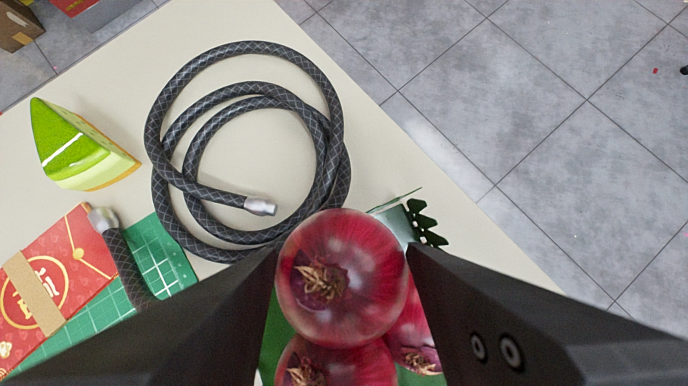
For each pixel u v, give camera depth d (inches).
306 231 5.17
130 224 10.13
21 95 46.35
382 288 4.58
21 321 9.20
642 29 44.93
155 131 10.03
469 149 41.32
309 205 9.50
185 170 9.95
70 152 9.14
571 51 44.48
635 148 40.43
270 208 9.41
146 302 6.99
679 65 43.22
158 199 9.72
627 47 44.28
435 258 3.98
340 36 46.73
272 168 10.43
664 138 40.62
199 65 11.12
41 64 47.64
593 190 39.25
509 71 44.06
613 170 39.80
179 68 11.60
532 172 40.17
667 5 45.80
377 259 4.71
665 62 43.43
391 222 9.76
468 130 42.02
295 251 4.97
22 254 9.70
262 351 8.96
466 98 43.25
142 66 11.69
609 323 2.01
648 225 37.88
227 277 3.34
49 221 10.27
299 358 5.56
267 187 10.27
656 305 35.58
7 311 9.29
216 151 10.67
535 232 38.22
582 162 40.24
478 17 46.60
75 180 9.39
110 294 9.48
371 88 44.26
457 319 3.23
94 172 9.45
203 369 2.20
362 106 10.89
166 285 9.49
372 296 4.48
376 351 5.69
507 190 39.70
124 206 10.30
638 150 40.34
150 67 11.66
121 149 10.57
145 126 9.99
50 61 47.71
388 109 43.30
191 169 10.04
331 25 47.31
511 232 38.33
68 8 43.94
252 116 10.96
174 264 9.64
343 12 47.84
